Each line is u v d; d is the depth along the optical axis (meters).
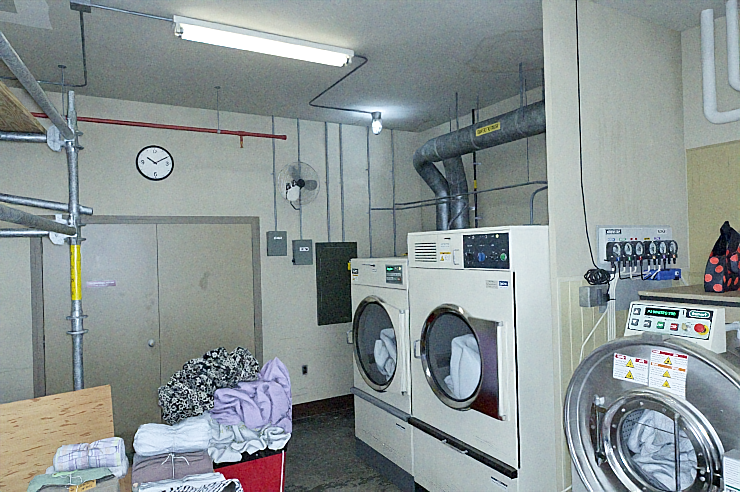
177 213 4.781
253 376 3.113
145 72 3.895
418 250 3.434
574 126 2.855
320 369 5.494
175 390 2.946
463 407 2.970
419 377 3.458
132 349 4.560
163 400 2.904
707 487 1.675
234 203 5.054
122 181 4.550
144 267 4.621
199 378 2.946
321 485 3.827
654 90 3.255
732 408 1.667
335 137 5.634
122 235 4.535
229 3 2.852
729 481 1.604
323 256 5.488
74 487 2.026
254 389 3.032
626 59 3.110
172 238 4.747
